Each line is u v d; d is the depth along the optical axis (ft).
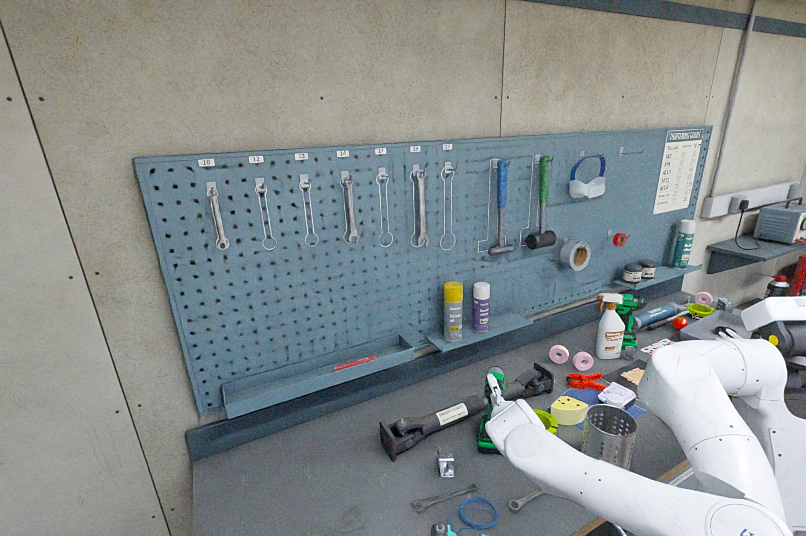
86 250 2.993
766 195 7.398
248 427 3.951
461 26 3.855
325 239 3.734
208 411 3.682
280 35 3.175
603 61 4.816
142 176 2.936
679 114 5.775
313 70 3.360
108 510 3.622
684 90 5.672
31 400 3.105
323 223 3.681
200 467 3.724
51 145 2.734
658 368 2.214
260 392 3.738
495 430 2.498
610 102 5.067
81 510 3.513
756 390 2.245
